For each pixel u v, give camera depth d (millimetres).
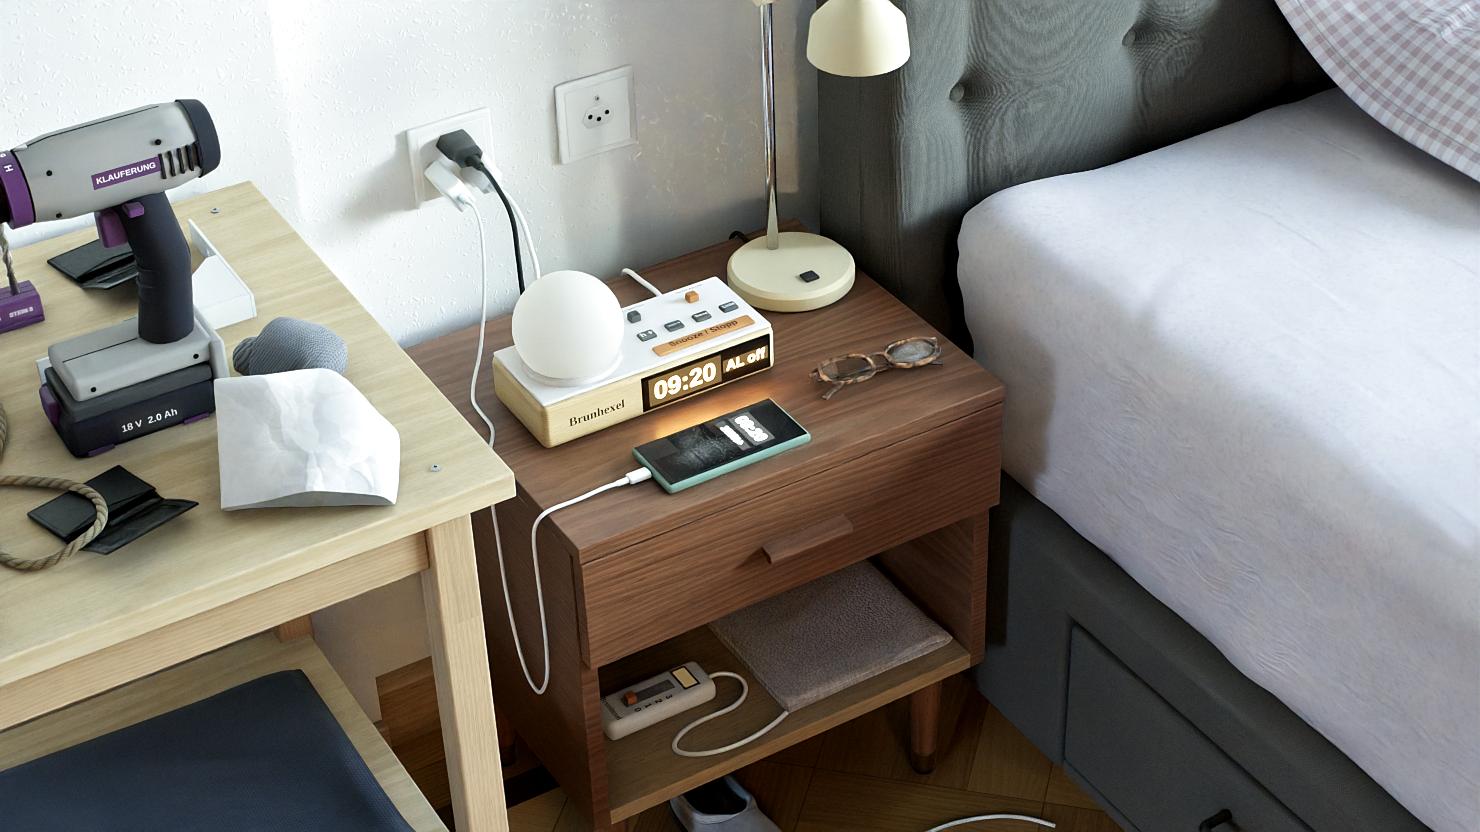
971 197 2484
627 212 2497
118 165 1700
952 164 2443
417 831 2130
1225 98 2595
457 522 1784
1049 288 2331
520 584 2265
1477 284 2272
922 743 2574
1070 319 2309
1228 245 2344
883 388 2277
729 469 2171
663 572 2160
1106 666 2362
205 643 1725
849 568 2578
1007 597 2492
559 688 2264
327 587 1759
